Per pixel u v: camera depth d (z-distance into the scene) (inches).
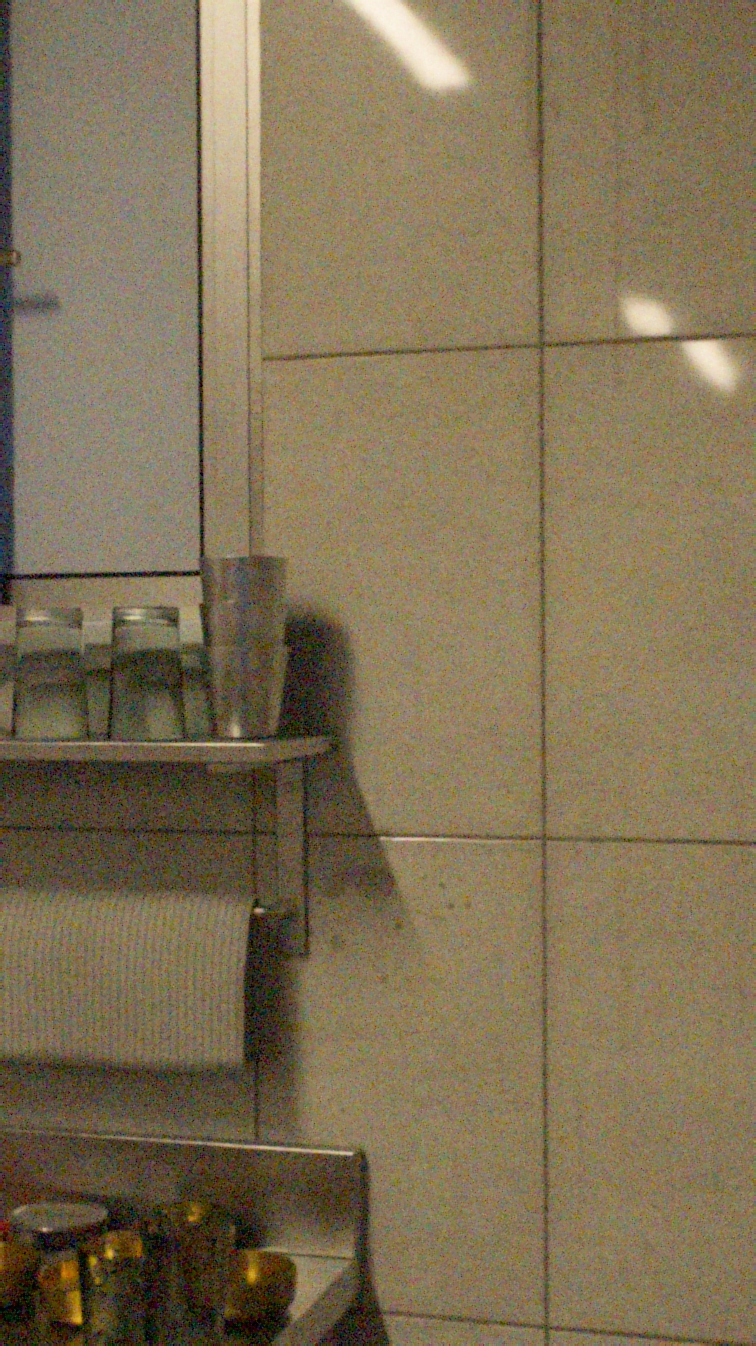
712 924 61.56
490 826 63.51
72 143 70.00
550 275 62.66
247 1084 66.00
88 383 69.98
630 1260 62.46
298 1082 65.49
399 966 64.44
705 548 61.43
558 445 62.68
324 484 64.89
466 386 63.49
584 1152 62.82
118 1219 66.46
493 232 63.15
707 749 61.51
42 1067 68.12
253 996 64.93
